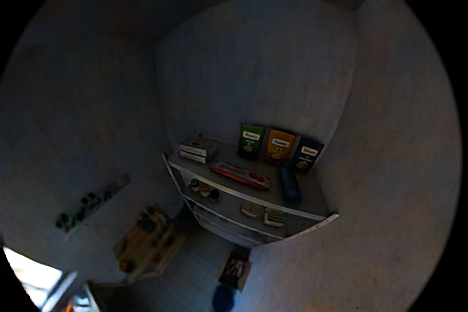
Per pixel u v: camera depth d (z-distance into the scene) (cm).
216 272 80.2
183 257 93.2
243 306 26.3
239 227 76.6
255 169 43.7
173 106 73.7
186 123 77.9
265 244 59.9
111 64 23.7
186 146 45.3
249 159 50.7
